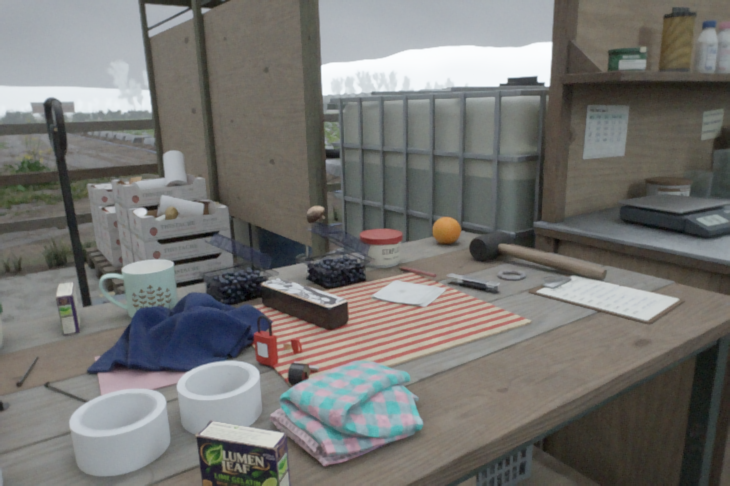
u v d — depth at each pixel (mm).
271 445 512
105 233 3816
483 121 1637
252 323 926
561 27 1397
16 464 612
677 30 1510
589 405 745
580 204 1605
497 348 869
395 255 1313
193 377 703
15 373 827
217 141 3463
